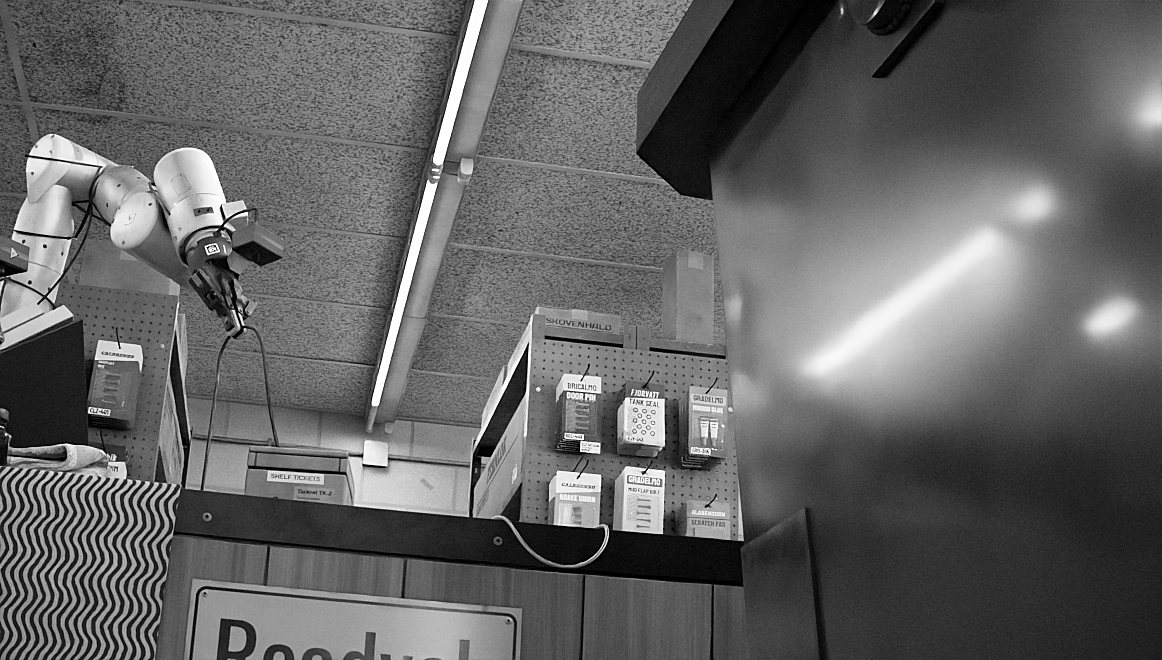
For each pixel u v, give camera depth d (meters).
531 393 4.149
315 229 4.753
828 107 0.995
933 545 0.811
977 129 0.795
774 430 1.050
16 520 1.535
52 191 2.556
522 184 4.428
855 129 0.950
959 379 0.797
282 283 5.179
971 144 0.800
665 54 1.207
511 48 3.729
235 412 6.379
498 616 1.618
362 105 4.020
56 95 3.997
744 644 1.668
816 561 0.962
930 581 0.811
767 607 1.029
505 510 4.408
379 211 4.627
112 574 1.535
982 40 0.794
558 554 1.660
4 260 1.672
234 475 6.281
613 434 4.158
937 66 0.844
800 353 1.014
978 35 0.798
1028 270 0.735
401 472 6.446
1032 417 0.722
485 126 4.011
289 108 4.044
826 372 0.970
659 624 1.655
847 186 0.957
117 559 1.543
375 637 1.581
